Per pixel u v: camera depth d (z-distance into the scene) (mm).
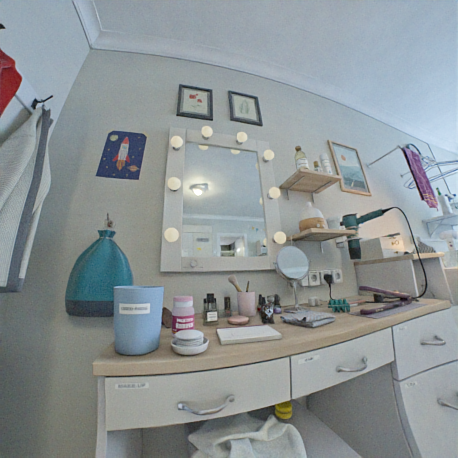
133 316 341
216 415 305
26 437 510
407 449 388
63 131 841
